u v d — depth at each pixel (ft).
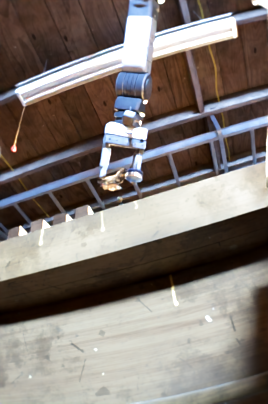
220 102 7.693
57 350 1.382
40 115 7.496
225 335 1.244
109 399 1.187
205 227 1.282
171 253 1.376
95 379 1.256
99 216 1.450
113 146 8.485
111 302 1.477
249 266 1.408
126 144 2.586
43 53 6.431
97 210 8.755
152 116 8.014
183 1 5.664
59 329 1.450
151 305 1.417
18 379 1.325
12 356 1.409
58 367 1.326
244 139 8.934
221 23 5.158
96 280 1.449
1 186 8.839
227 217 1.268
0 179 8.157
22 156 8.244
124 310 1.435
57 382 1.281
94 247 1.348
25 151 8.150
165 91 7.558
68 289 1.476
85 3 5.825
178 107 7.924
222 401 0.940
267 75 7.551
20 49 6.262
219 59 7.123
